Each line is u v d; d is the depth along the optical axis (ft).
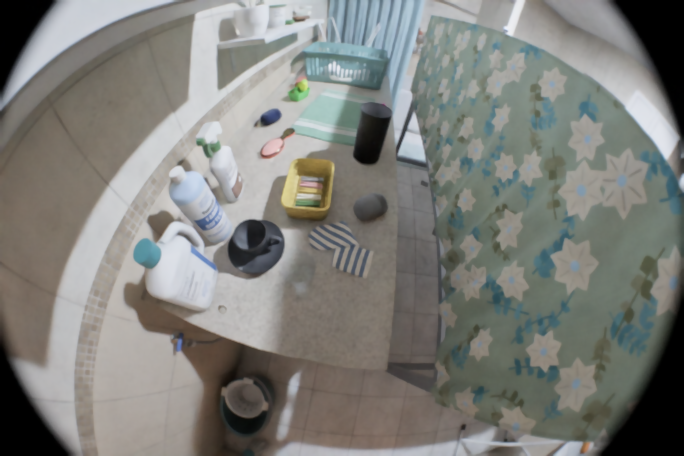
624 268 0.217
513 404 0.489
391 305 1.513
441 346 1.406
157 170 1.259
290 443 2.474
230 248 1.596
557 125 0.620
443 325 1.607
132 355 0.953
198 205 1.234
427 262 4.883
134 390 0.832
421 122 3.107
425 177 6.522
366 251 1.734
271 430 2.607
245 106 2.353
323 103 3.067
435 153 2.527
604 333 0.220
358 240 1.804
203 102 1.566
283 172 2.179
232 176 1.717
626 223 0.234
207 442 1.698
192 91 1.365
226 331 1.300
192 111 1.465
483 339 0.969
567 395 0.247
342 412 2.970
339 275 1.624
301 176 2.143
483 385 0.799
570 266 0.526
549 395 0.339
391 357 3.651
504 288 0.942
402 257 4.923
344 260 1.665
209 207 1.344
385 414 2.945
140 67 0.742
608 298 0.261
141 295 1.181
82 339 0.505
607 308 0.248
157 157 1.225
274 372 3.342
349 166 2.294
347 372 3.458
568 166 0.581
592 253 0.409
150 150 1.132
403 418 2.873
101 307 0.749
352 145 2.492
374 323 1.432
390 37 4.656
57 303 0.377
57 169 0.396
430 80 2.777
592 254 0.409
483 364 0.853
